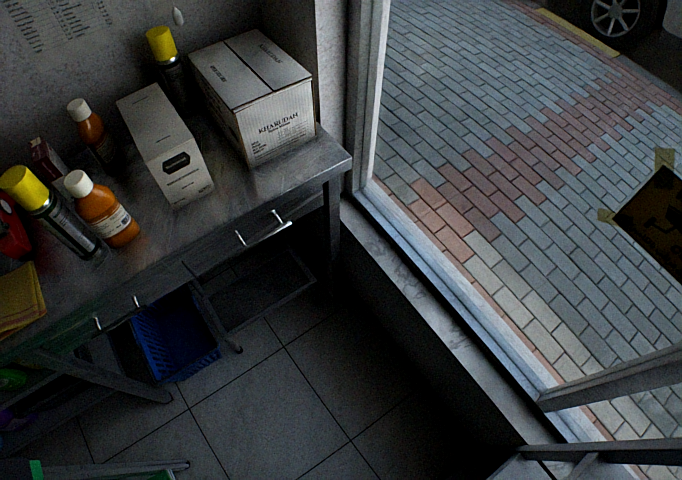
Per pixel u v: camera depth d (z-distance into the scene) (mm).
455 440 1262
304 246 1671
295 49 819
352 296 1552
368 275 1239
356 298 1524
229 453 1230
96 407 1283
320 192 895
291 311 1515
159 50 695
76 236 610
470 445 1251
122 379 990
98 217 595
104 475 706
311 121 788
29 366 863
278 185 764
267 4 807
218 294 1301
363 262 1213
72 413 1134
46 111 704
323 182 815
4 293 613
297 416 1306
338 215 1018
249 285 1321
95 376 858
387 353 1432
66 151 802
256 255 1644
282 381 1371
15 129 684
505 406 898
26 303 611
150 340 1309
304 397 1342
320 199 918
